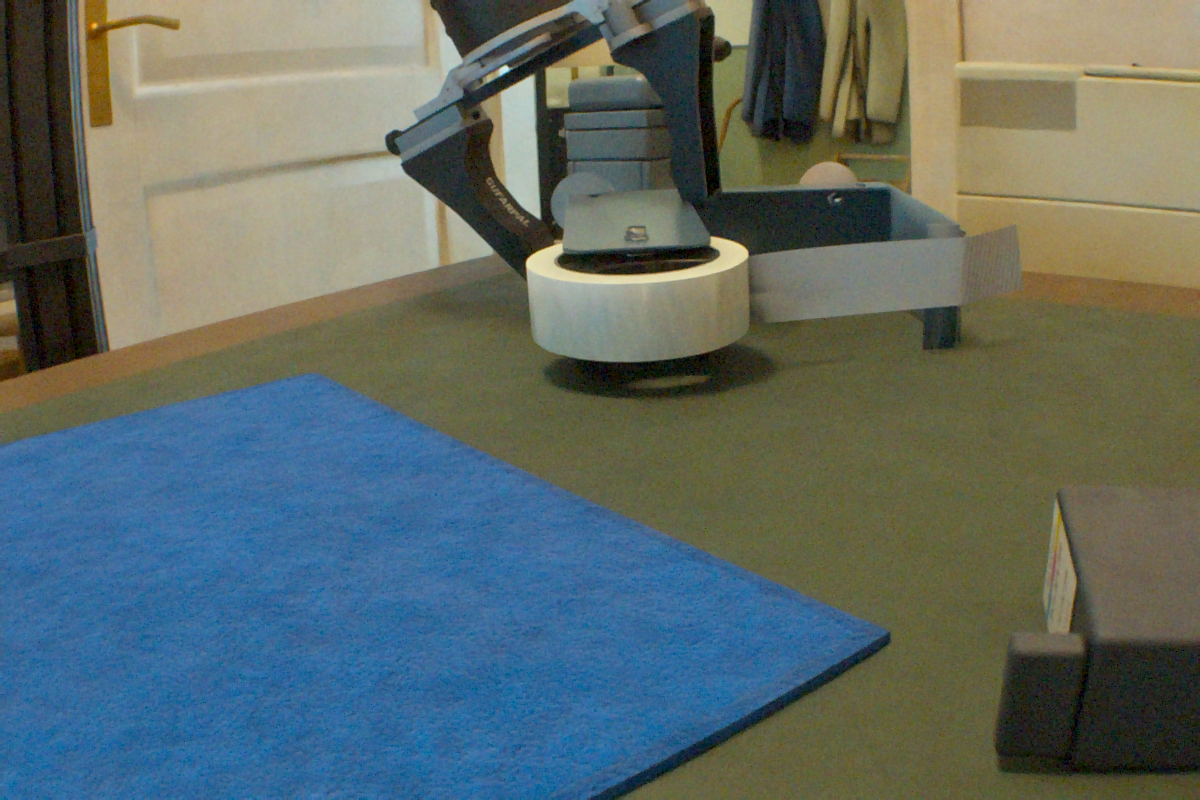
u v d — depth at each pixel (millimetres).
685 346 335
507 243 469
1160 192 547
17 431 329
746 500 248
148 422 326
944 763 141
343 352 423
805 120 3552
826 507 241
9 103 593
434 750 148
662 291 327
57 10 585
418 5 1789
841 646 173
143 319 1411
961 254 369
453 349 418
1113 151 558
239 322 505
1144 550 150
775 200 467
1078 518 165
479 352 411
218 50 1451
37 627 182
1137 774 130
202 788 136
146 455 291
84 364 432
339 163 1704
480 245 2011
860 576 205
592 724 155
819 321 438
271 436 306
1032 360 360
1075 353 367
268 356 424
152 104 1367
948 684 162
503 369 382
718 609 190
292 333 468
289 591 202
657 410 324
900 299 372
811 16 3472
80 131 642
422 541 226
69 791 131
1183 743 127
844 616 184
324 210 1683
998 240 381
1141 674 126
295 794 136
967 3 1418
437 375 379
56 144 617
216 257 1513
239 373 397
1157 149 541
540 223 483
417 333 452
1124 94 544
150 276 1413
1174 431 275
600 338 334
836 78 3394
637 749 147
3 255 1506
